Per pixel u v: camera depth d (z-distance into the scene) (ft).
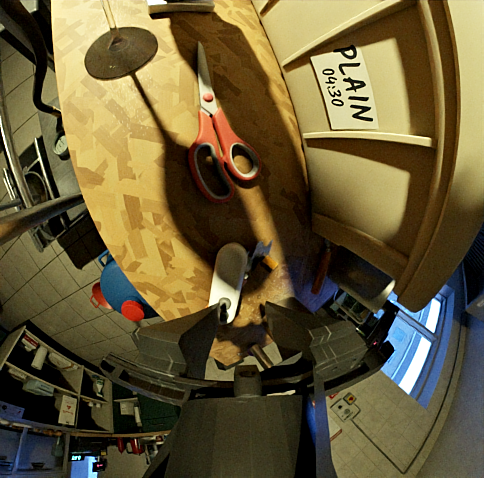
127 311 1.262
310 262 0.978
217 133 0.431
